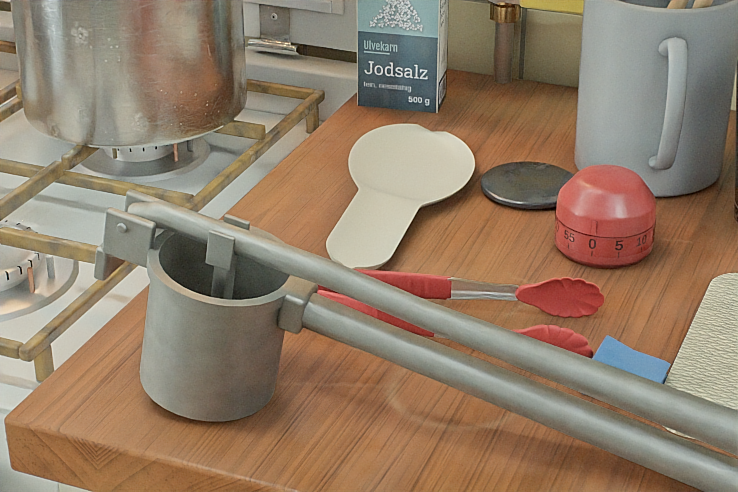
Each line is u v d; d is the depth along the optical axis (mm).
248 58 1363
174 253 854
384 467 809
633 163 1093
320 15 1337
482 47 1324
